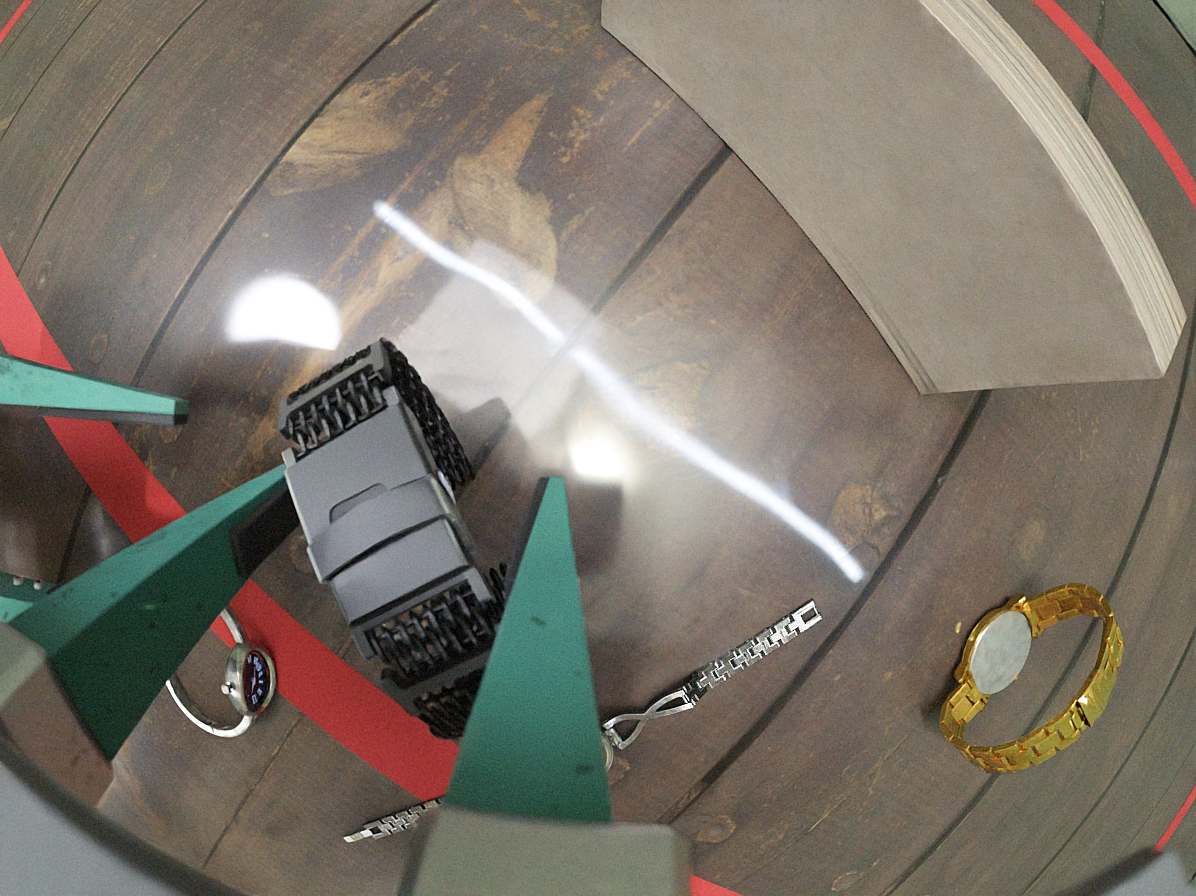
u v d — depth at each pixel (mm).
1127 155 173
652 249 171
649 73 169
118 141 165
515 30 168
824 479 173
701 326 171
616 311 171
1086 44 171
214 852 173
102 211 166
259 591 171
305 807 173
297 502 80
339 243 169
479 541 172
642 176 170
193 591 63
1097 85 172
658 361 171
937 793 177
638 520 172
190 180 167
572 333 171
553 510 86
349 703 172
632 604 173
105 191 166
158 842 173
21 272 165
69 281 166
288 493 87
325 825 173
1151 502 177
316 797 173
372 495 80
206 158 167
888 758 176
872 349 173
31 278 166
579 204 170
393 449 81
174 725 171
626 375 171
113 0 161
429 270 170
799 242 171
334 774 173
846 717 175
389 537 76
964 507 174
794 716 175
